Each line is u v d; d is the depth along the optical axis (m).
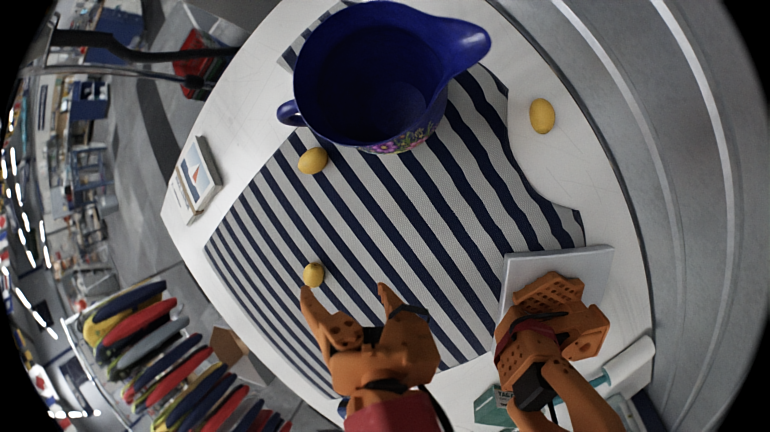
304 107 0.135
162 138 1.529
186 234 0.361
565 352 0.157
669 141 0.089
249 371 1.634
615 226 0.202
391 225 0.261
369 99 0.229
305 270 0.272
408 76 0.212
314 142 0.259
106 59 1.042
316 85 0.147
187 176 0.303
